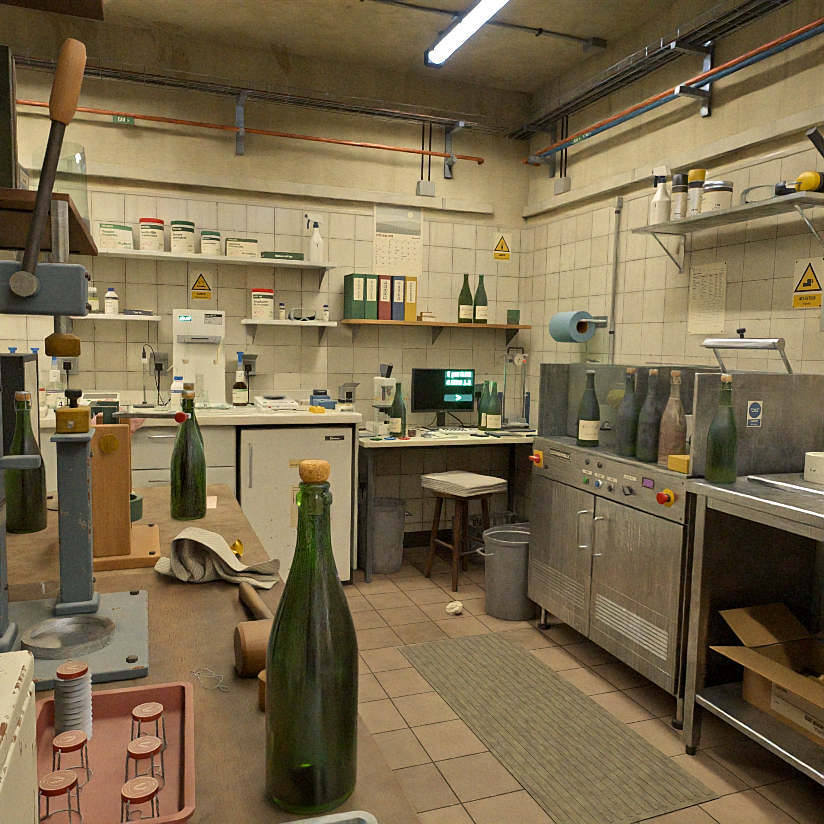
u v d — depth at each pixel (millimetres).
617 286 3653
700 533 2169
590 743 2279
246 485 3416
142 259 3745
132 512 1476
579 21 3439
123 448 1393
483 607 3456
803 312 2627
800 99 2633
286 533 3507
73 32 3539
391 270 4218
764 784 2095
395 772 2110
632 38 3526
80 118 3586
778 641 2228
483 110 4336
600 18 3403
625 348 3598
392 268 4219
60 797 668
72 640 968
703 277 3088
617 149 3646
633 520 2513
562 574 2943
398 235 4213
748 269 2862
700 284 3105
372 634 3105
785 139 2696
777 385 2361
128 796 605
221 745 765
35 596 1189
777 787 2082
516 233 4490
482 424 4235
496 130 4379
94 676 891
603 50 3747
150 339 3797
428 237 4288
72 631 997
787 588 2466
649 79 3411
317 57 3947
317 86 3978
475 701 2533
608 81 3422
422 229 4261
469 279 4408
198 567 1265
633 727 2392
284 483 3479
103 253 3548
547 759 2185
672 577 2331
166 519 1794
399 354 4295
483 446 4486
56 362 3435
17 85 3478
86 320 3680
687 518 2282
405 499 4400
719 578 2354
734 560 2369
